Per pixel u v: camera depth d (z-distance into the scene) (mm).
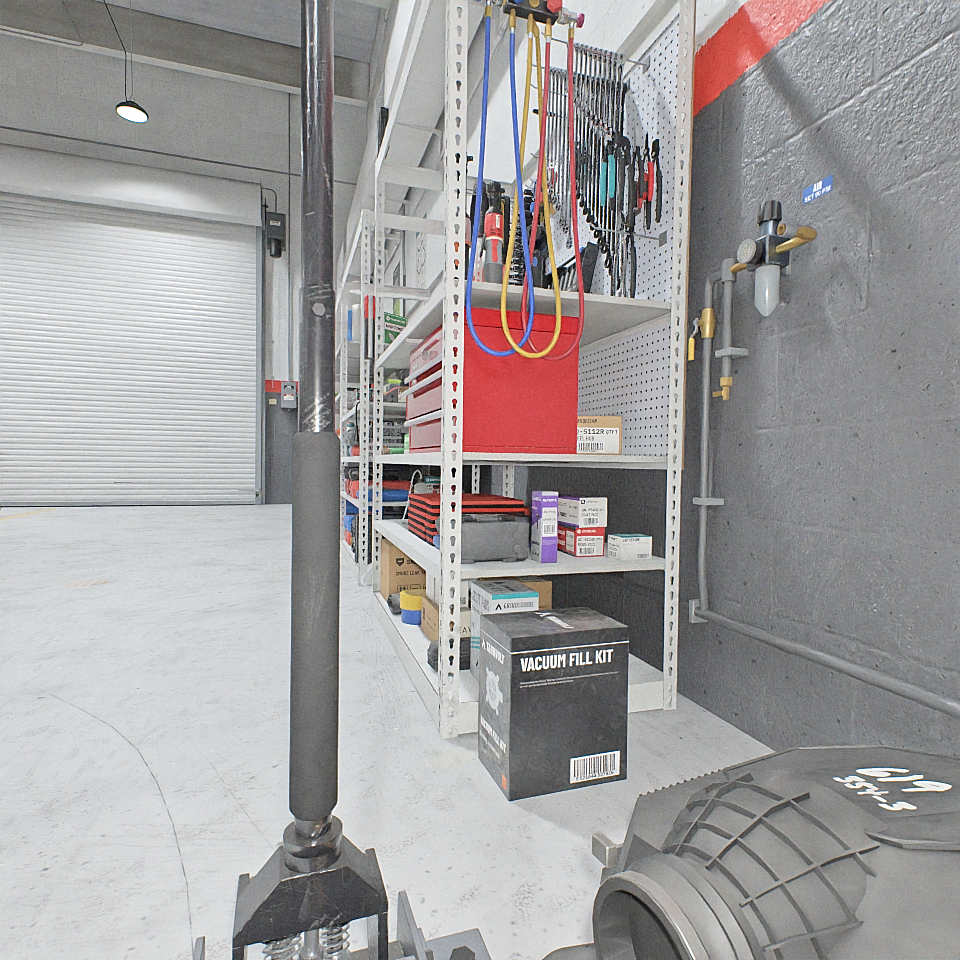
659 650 1714
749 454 1384
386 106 3971
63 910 831
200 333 7828
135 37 7328
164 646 1974
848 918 442
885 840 486
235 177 7966
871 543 1096
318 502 560
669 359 1564
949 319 972
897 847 479
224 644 2000
